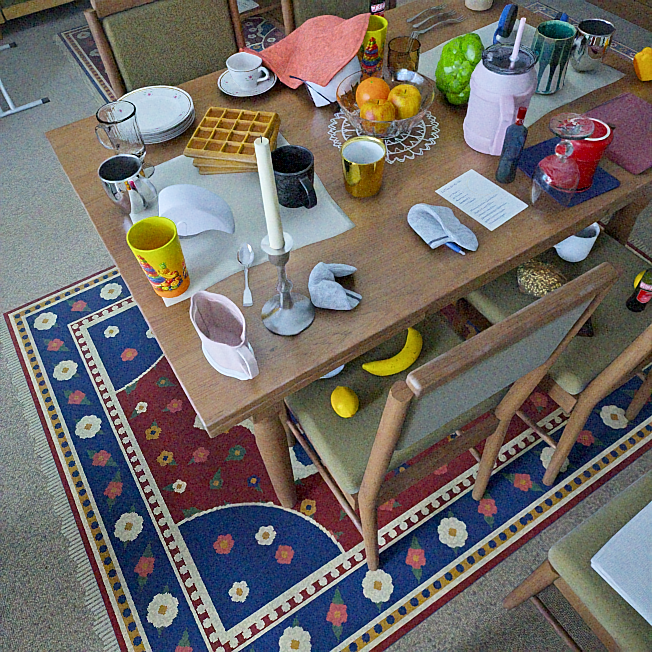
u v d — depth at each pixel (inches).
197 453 63.73
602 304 50.56
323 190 44.49
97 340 73.91
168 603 54.51
